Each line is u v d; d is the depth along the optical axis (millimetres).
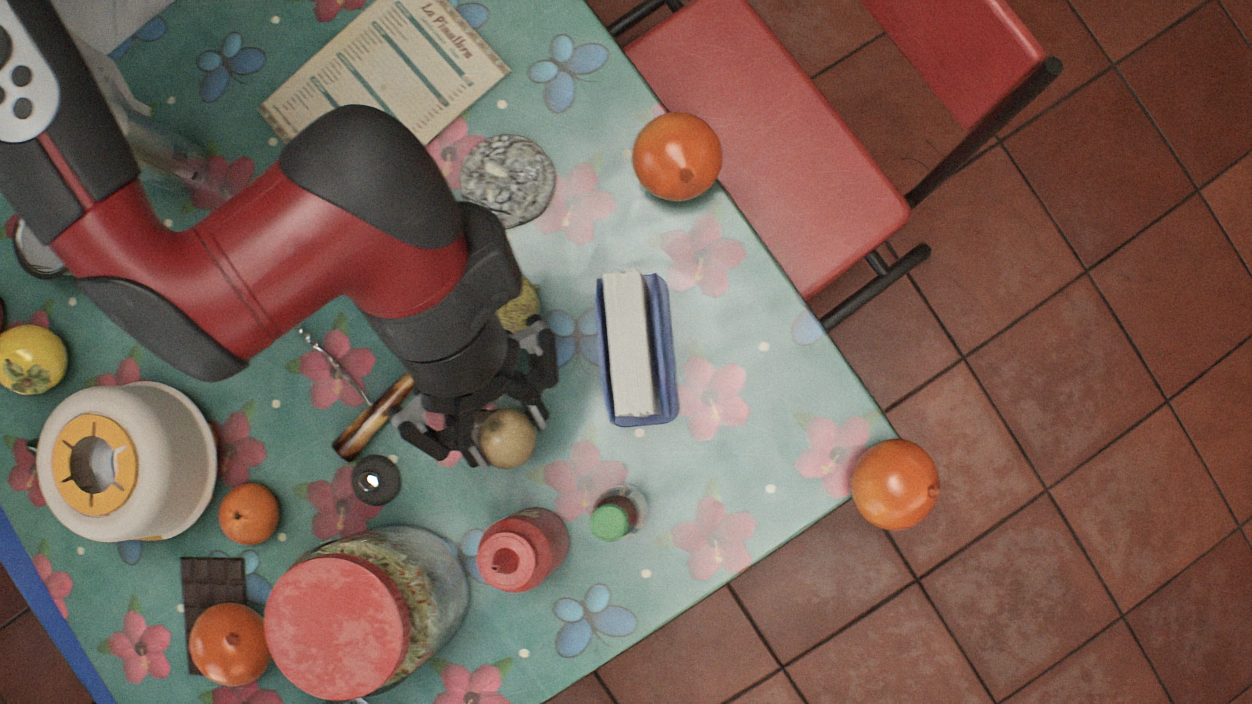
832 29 1824
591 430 1063
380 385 1082
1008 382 1763
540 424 920
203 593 1079
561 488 1061
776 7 1834
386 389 1082
